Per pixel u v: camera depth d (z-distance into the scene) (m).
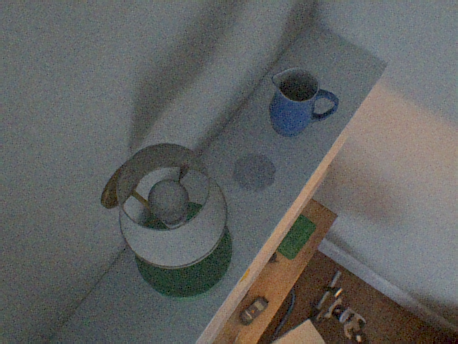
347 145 1.669
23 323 0.782
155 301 0.976
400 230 1.954
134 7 0.544
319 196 2.190
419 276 2.222
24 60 0.441
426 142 1.382
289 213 1.474
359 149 1.641
